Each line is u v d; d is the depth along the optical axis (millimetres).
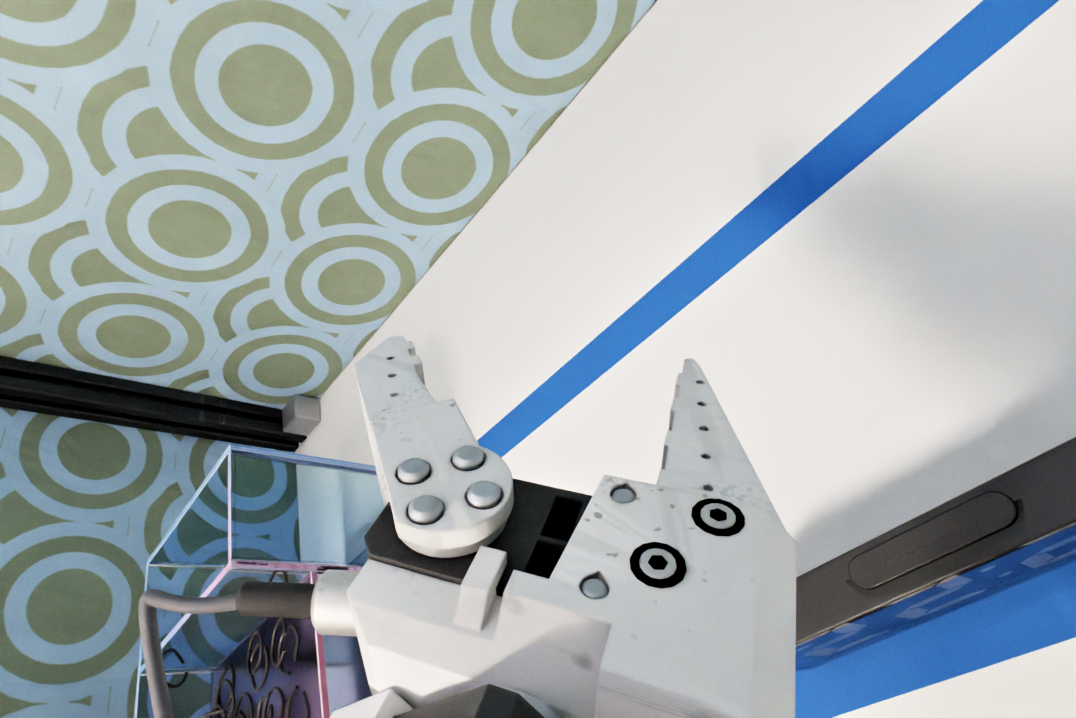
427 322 551
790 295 307
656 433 347
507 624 98
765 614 96
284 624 369
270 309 567
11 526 500
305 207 494
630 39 439
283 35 395
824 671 258
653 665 89
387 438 127
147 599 125
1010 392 234
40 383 547
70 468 550
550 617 97
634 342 373
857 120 303
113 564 527
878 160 291
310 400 668
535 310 447
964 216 259
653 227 383
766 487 294
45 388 547
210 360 600
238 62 402
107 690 476
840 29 321
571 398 400
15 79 382
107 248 484
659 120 400
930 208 269
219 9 377
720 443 138
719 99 368
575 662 94
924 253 267
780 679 90
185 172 451
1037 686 210
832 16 326
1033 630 214
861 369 275
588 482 374
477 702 89
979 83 267
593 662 94
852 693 249
